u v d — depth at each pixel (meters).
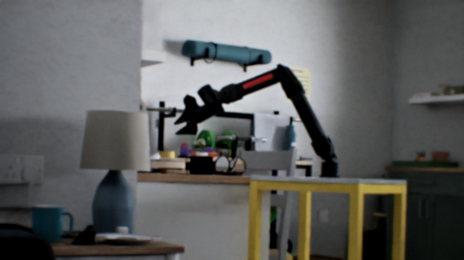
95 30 2.483
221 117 5.426
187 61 5.292
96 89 2.482
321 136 2.863
